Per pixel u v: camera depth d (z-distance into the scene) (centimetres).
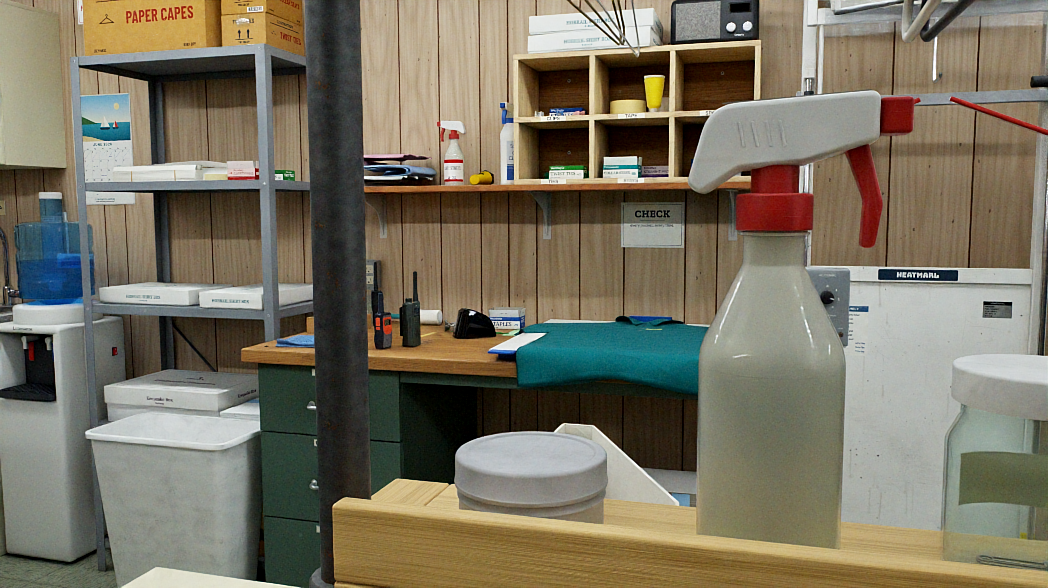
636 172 251.4
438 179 292.3
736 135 37.8
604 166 254.1
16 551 309.2
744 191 263.0
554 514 39.8
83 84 332.2
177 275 327.6
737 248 265.2
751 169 38.6
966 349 222.9
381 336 237.1
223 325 323.6
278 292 271.2
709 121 38.1
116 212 333.3
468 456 42.6
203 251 323.1
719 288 268.0
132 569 252.7
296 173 308.3
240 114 312.8
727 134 37.9
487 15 281.8
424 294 297.9
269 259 267.1
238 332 321.9
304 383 239.3
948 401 225.4
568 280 282.1
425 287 297.6
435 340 254.4
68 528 301.6
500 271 288.9
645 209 272.1
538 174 279.1
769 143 37.4
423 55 289.7
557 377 210.4
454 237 292.6
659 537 33.7
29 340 306.5
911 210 249.6
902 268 224.9
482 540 35.7
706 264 268.4
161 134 321.7
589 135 250.2
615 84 269.8
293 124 306.8
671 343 225.2
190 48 274.2
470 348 239.3
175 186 275.2
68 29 331.8
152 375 314.1
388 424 232.7
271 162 265.7
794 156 37.2
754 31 242.8
